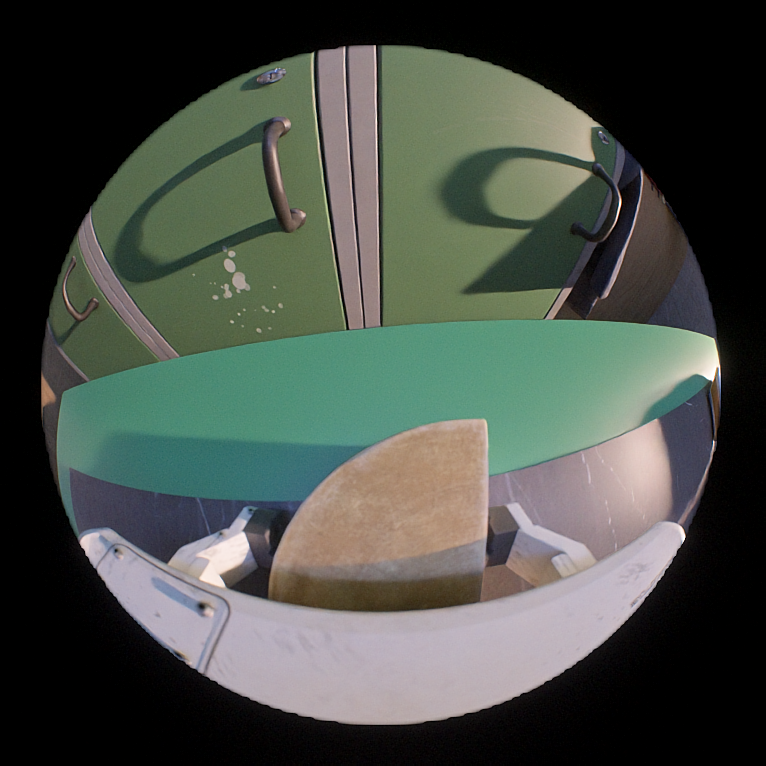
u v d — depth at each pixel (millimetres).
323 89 92
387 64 71
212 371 139
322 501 81
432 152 153
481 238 235
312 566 70
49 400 427
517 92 79
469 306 329
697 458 91
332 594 65
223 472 112
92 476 99
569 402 128
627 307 1013
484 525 74
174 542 89
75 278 124
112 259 150
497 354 142
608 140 74
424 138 141
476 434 90
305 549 73
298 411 127
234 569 67
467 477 82
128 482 103
